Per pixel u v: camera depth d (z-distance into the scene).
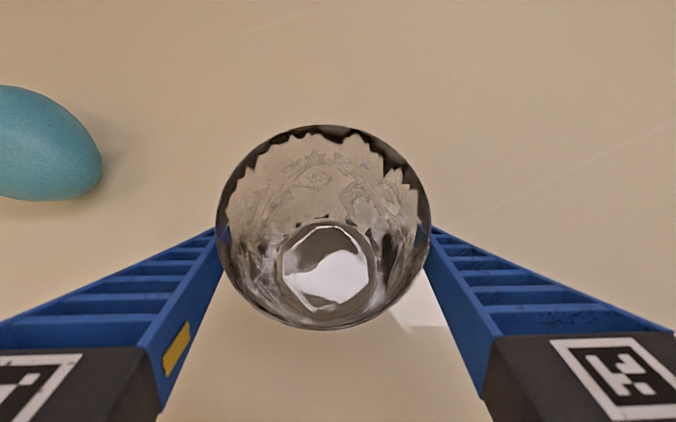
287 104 0.251
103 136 0.236
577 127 0.255
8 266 0.206
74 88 0.248
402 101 0.256
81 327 0.079
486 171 0.240
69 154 0.188
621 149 0.250
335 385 0.193
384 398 0.192
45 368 0.066
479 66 0.269
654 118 0.260
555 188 0.238
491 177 0.239
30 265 0.207
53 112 0.191
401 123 0.250
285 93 0.254
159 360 0.077
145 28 0.268
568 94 0.264
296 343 0.199
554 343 0.074
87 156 0.196
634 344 0.074
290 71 0.260
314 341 0.200
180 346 0.087
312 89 0.256
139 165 0.231
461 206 0.231
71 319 0.079
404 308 0.208
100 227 0.216
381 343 0.201
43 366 0.066
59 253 0.210
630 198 0.238
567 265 0.221
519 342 0.074
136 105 0.245
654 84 0.271
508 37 0.280
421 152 0.243
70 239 0.213
